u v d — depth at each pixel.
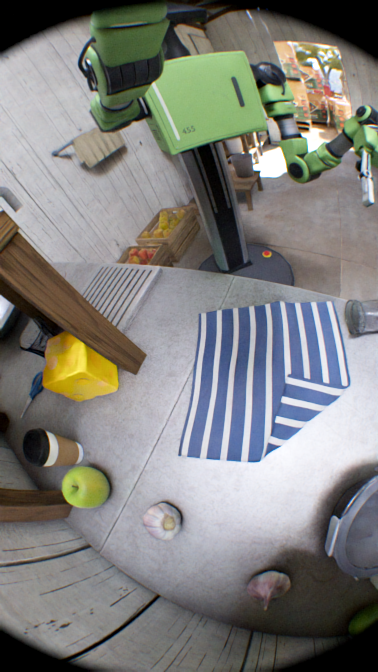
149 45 0.068
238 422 0.302
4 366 0.588
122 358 0.353
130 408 0.370
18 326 0.660
